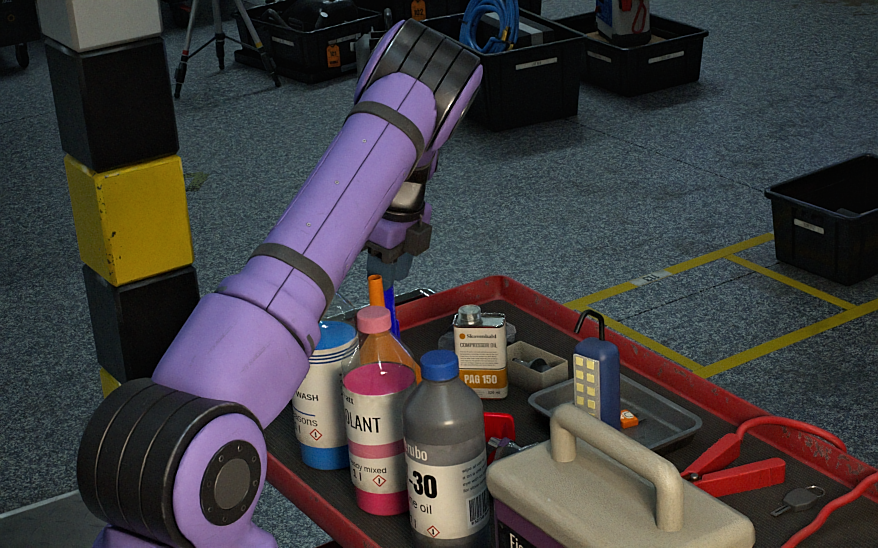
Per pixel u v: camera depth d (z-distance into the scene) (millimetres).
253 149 5649
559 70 5669
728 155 5291
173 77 6599
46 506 1623
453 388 1581
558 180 5163
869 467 1713
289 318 1314
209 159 5574
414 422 1580
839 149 5281
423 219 2008
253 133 5823
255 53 6685
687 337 4026
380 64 1480
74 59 2367
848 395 3691
